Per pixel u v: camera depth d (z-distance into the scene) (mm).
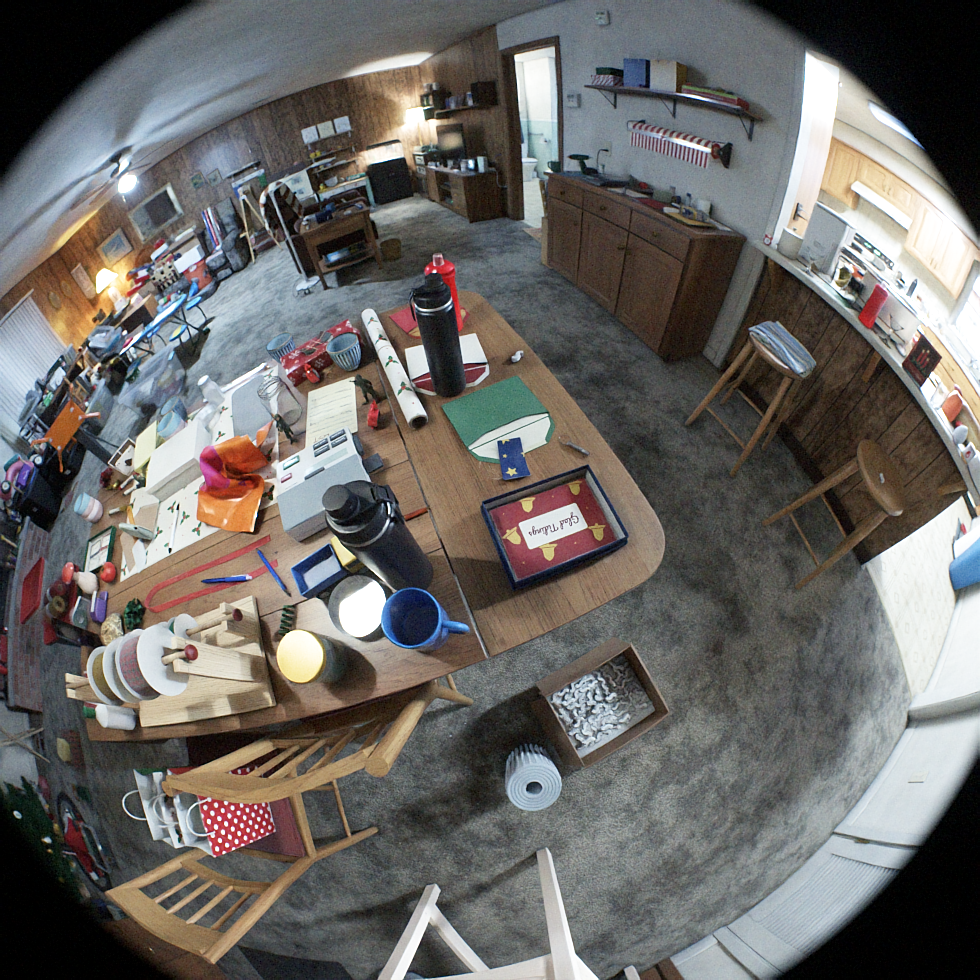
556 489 595
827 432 1137
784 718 840
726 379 1222
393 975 230
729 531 1272
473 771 966
